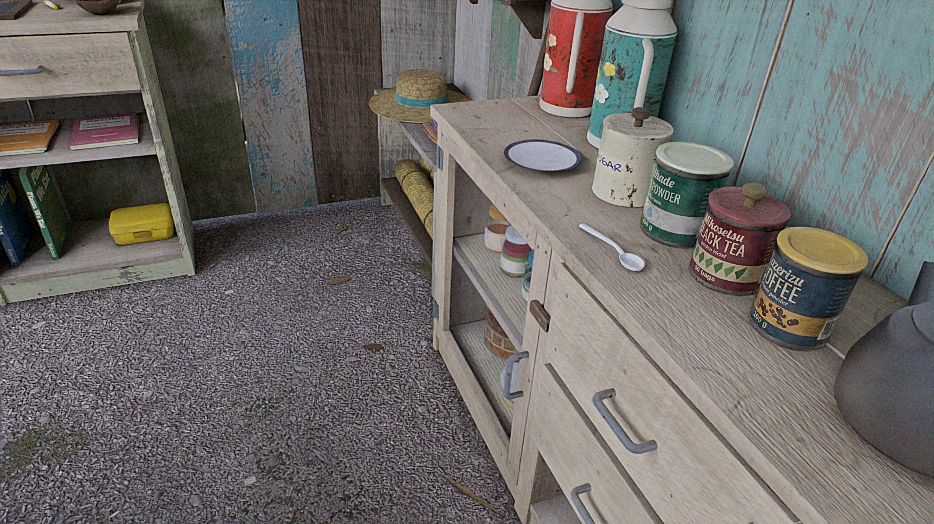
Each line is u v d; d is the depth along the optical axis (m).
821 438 0.622
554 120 1.348
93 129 1.833
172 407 1.561
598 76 1.178
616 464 0.876
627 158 0.976
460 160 1.313
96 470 1.395
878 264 0.876
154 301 1.915
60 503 1.323
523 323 1.298
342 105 2.237
